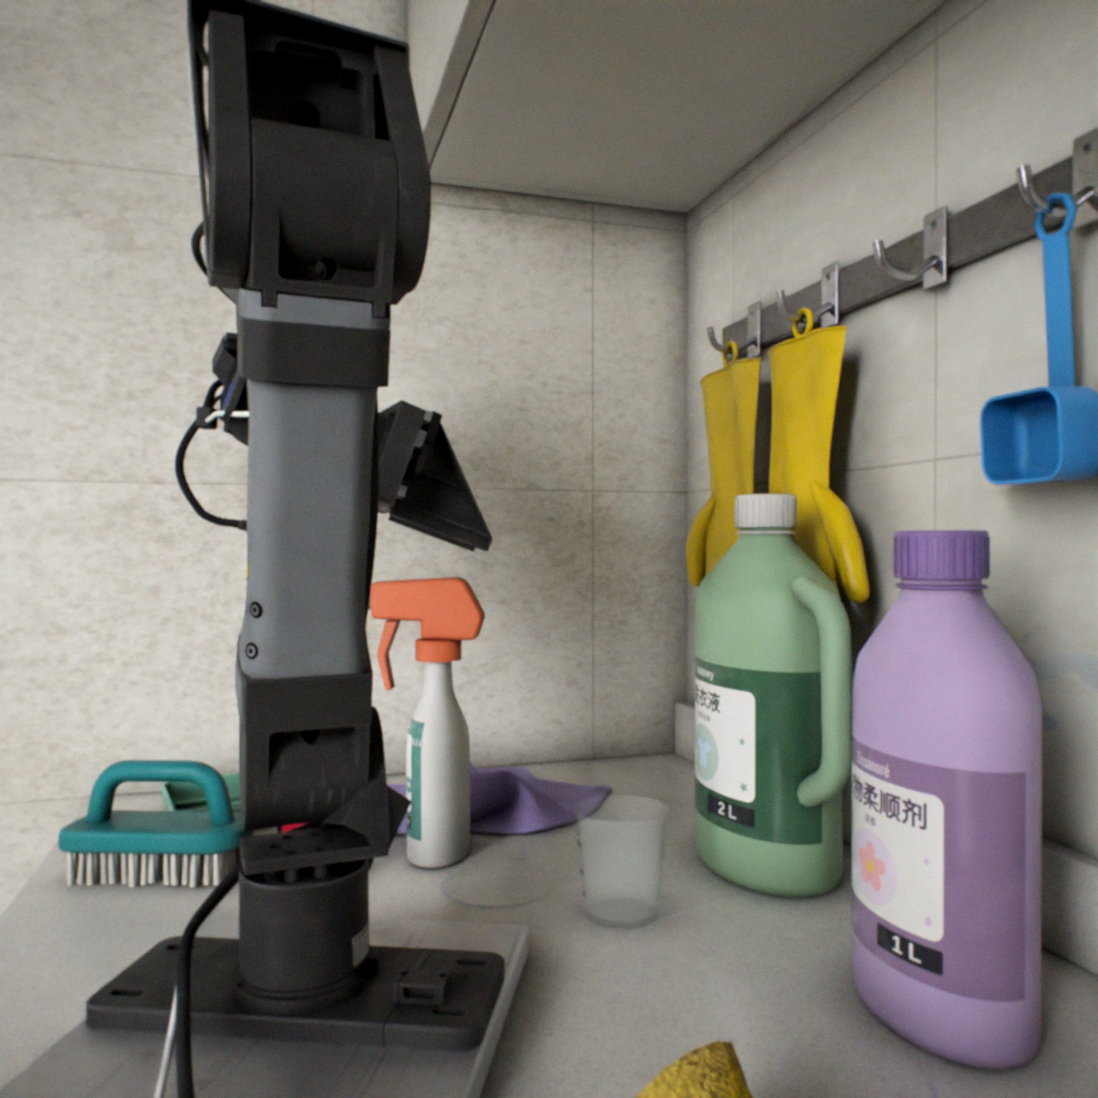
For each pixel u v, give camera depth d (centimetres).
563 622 98.8
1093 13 51.4
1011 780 40.0
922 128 65.1
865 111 71.5
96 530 84.9
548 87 74.3
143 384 86.0
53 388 83.8
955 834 40.6
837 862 61.4
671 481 102.5
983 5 59.4
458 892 61.5
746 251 89.8
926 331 64.8
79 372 84.4
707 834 65.2
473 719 95.9
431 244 94.2
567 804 81.5
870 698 44.9
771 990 47.9
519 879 63.9
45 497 83.6
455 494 66.8
